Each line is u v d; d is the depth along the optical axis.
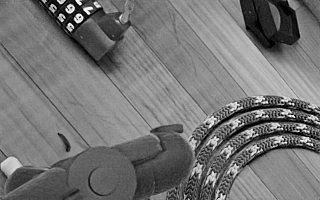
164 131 0.203
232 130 0.470
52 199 0.183
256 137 0.484
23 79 0.395
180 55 0.481
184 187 0.430
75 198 0.185
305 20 0.593
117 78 0.438
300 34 0.580
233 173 0.452
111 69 0.438
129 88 0.440
